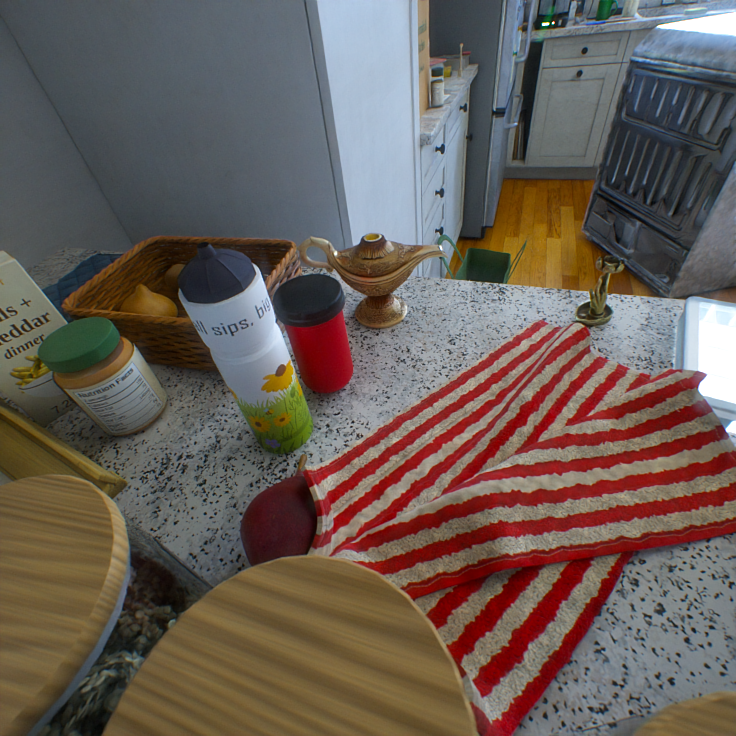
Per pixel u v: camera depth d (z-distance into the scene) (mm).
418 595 298
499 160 2150
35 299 421
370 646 138
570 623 279
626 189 2008
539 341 491
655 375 440
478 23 1792
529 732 249
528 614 286
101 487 366
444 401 439
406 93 1020
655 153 1809
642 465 353
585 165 2899
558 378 433
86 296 545
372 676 132
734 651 267
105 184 890
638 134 1872
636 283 2048
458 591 301
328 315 382
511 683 259
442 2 1781
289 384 366
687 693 255
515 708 249
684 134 1661
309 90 630
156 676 139
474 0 1745
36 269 782
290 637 143
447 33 1849
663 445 363
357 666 135
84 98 760
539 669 263
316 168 716
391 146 967
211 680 136
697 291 1881
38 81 766
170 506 385
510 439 378
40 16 681
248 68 635
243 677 136
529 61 3050
